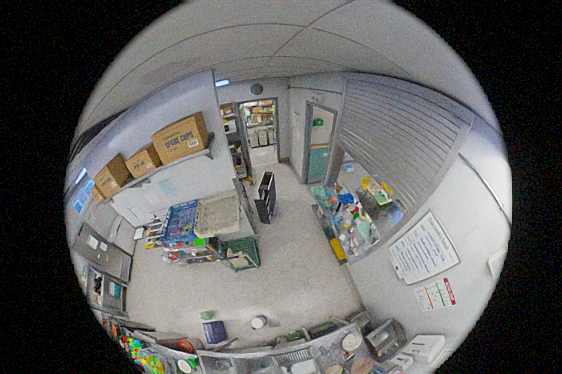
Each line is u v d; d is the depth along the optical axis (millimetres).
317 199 1984
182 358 393
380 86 668
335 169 1907
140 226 1316
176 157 748
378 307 1162
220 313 1519
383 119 796
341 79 1043
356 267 1717
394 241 997
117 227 1448
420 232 689
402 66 251
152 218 1272
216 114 872
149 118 582
